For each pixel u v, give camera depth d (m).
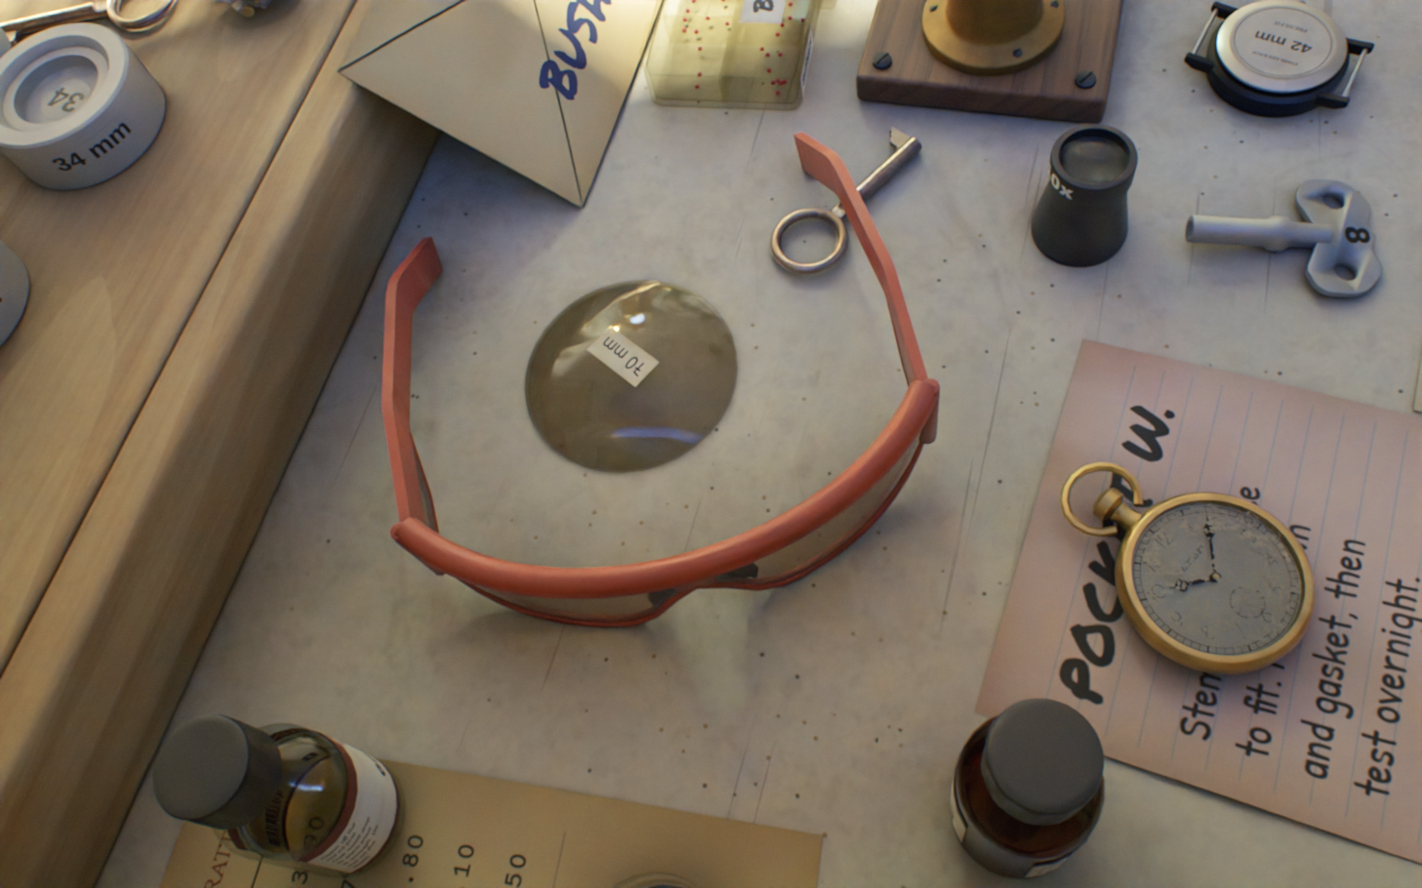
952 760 0.301
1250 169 0.367
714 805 0.305
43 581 0.308
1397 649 0.296
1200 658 0.291
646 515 0.346
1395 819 0.278
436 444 0.368
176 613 0.332
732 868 0.297
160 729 0.334
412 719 0.328
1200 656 0.291
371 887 0.309
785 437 0.350
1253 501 0.319
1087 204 0.337
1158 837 0.285
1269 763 0.288
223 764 0.247
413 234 0.408
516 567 0.296
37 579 0.308
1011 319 0.356
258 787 0.250
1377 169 0.360
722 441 0.353
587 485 0.353
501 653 0.333
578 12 0.417
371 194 0.390
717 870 0.297
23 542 0.313
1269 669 0.299
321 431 0.377
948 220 0.376
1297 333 0.340
